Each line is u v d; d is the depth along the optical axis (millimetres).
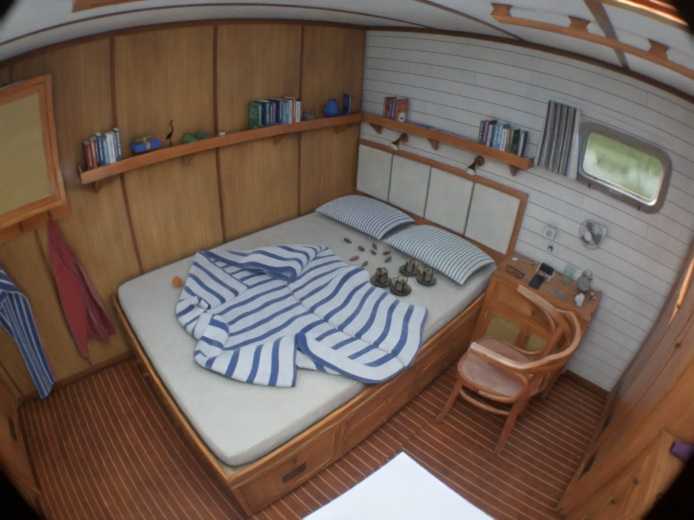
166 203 1994
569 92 1628
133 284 1925
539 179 1962
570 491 1216
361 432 1680
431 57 2186
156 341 1564
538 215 2040
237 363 1421
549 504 1322
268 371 1418
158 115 1740
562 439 1697
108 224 1767
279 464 1249
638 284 1628
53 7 514
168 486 1408
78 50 1244
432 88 2276
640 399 1118
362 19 1953
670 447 716
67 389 1787
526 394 1437
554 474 1490
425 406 2017
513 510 1340
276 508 1406
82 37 1220
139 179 1812
